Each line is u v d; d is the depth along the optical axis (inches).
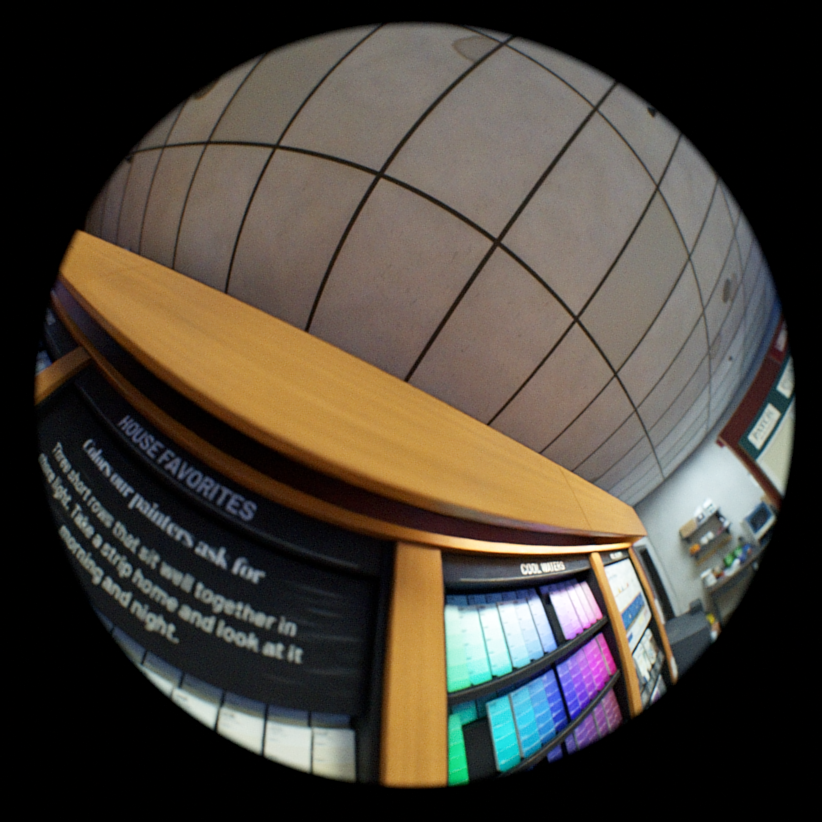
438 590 9.31
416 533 11.44
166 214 16.73
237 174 17.72
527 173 20.61
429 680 4.82
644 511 88.15
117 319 3.53
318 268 31.91
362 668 5.06
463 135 17.54
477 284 33.72
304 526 9.22
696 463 62.30
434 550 11.42
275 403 7.39
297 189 22.69
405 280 33.73
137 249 18.16
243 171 17.71
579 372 42.49
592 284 30.87
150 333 4.89
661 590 36.87
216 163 14.27
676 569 44.68
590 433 53.81
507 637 8.98
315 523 9.69
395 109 14.34
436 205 26.02
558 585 16.38
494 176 21.97
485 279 33.11
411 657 5.69
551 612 11.94
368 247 30.28
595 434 54.13
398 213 26.93
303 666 4.08
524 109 11.73
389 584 8.96
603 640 9.19
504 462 13.84
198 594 3.93
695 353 33.99
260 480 8.75
